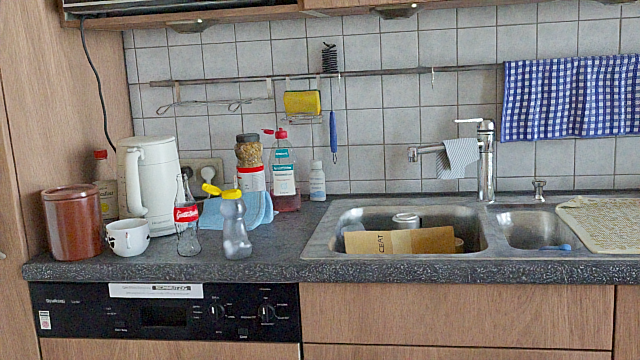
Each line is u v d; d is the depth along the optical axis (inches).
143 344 52.55
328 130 68.99
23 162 52.84
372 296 48.24
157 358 52.62
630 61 60.57
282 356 50.63
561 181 66.02
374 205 64.68
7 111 50.97
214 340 51.67
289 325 49.85
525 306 46.40
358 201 66.77
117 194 62.66
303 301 49.29
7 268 53.18
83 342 53.50
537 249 60.76
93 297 52.30
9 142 51.23
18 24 52.57
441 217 63.53
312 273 47.85
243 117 70.30
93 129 64.08
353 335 49.20
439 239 59.32
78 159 61.20
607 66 61.02
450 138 66.98
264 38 68.00
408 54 65.86
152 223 57.36
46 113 56.19
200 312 50.92
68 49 59.89
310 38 67.21
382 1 52.54
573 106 62.54
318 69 67.76
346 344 49.61
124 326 52.30
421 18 64.86
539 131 63.46
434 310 47.64
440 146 60.28
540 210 60.40
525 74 62.40
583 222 54.76
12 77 51.66
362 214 64.75
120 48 70.15
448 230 59.22
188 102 66.29
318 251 50.85
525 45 63.73
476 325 47.34
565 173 65.79
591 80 61.53
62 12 58.29
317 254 50.12
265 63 68.58
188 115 71.34
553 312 46.14
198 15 56.22
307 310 49.39
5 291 53.71
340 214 61.91
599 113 61.99
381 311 48.38
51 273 51.70
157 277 50.14
